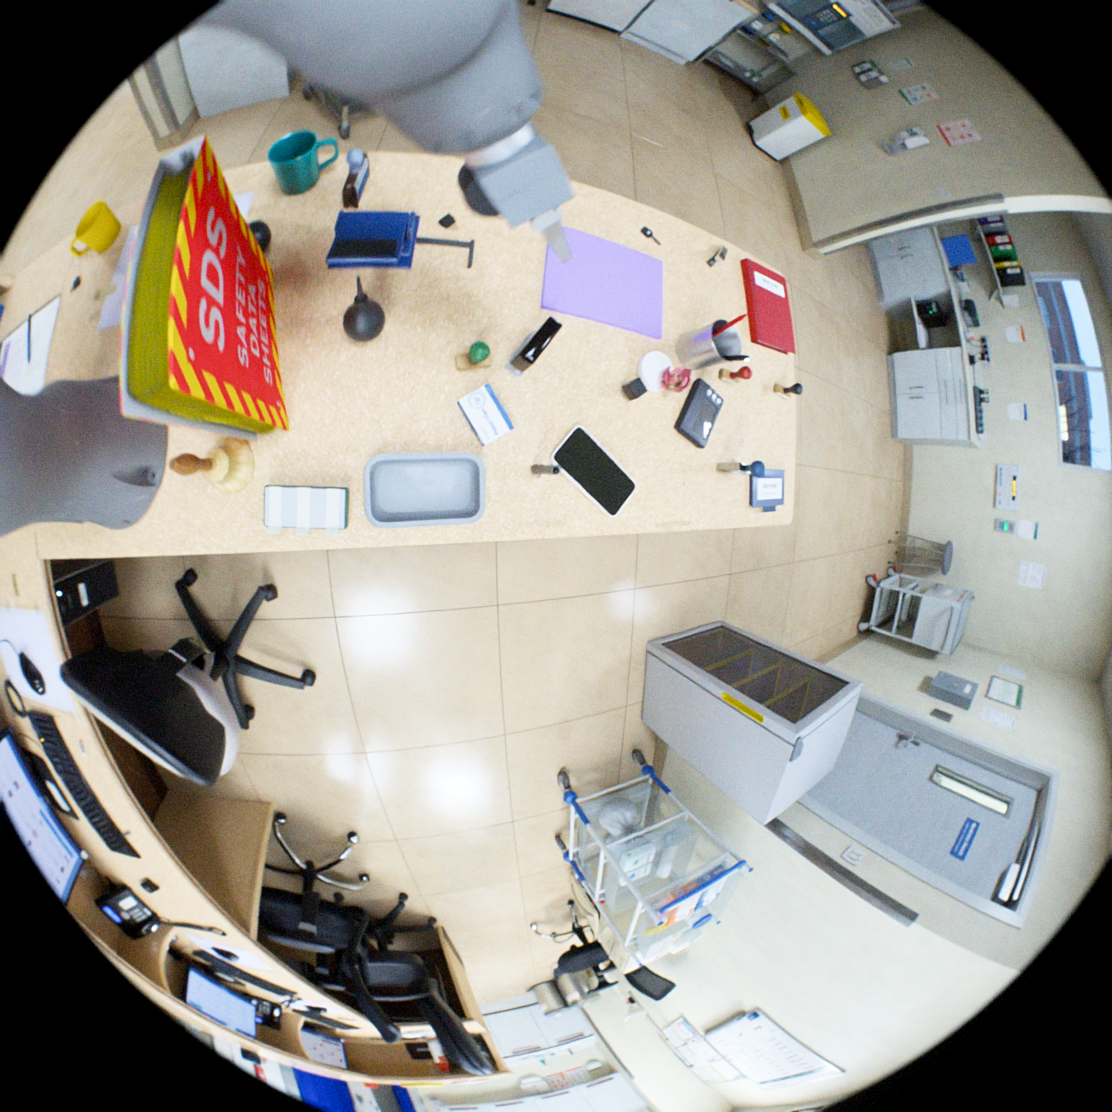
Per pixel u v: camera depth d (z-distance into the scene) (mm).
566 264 540
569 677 1570
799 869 914
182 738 366
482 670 1407
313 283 399
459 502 538
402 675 1279
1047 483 1440
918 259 1912
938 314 1984
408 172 412
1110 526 768
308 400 430
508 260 512
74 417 146
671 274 634
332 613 1152
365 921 803
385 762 1278
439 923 1471
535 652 1489
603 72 1168
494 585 1385
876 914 537
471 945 1597
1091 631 894
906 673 2007
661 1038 1227
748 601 1984
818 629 2411
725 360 583
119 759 551
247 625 923
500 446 554
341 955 783
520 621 1445
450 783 1406
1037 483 1544
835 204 1559
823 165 1493
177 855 519
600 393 607
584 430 594
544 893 1749
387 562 1217
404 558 1240
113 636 716
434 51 69
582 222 548
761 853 1105
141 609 796
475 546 1338
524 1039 1355
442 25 54
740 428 748
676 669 1500
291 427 426
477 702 1414
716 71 1469
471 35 66
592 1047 1398
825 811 1076
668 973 1463
